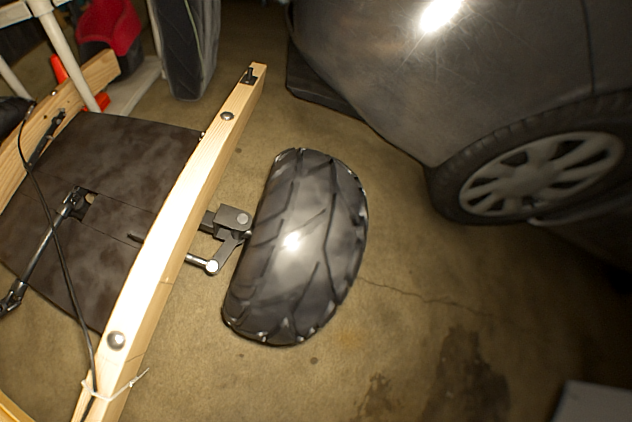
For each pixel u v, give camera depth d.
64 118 0.446
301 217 0.207
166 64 0.594
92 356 0.195
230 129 0.327
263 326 0.240
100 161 0.411
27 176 0.401
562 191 0.252
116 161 0.410
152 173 0.398
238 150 0.677
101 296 0.311
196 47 0.538
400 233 0.579
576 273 0.497
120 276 0.325
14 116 0.383
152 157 0.413
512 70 0.152
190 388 0.425
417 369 0.418
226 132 0.323
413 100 0.320
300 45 0.496
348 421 0.381
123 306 0.225
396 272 0.531
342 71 0.405
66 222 0.358
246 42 1.035
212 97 0.788
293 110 0.771
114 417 0.215
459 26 0.164
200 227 0.408
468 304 0.480
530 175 0.274
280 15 1.350
